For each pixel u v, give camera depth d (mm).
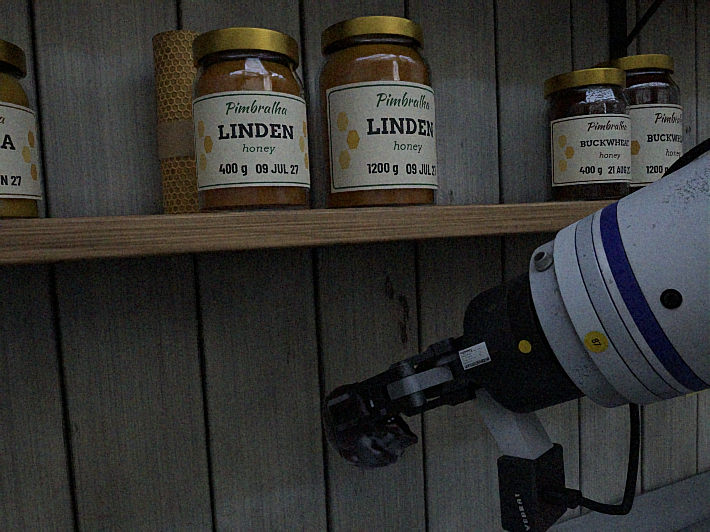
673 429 755
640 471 734
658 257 232
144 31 459
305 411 535
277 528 529
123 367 465
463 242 599
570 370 265
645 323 236
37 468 442
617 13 668
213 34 329
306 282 529
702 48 744
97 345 456
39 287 437
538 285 276
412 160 414
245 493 514
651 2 699
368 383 324
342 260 542
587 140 456
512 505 312
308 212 316
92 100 446
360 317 552
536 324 283
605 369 253
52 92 434
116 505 468
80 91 442
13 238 256
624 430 717
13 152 327
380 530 574
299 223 313
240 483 512
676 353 235
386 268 562
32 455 441
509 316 294
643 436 734
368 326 557
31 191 340
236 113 327
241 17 492
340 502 553
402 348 574
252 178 330
